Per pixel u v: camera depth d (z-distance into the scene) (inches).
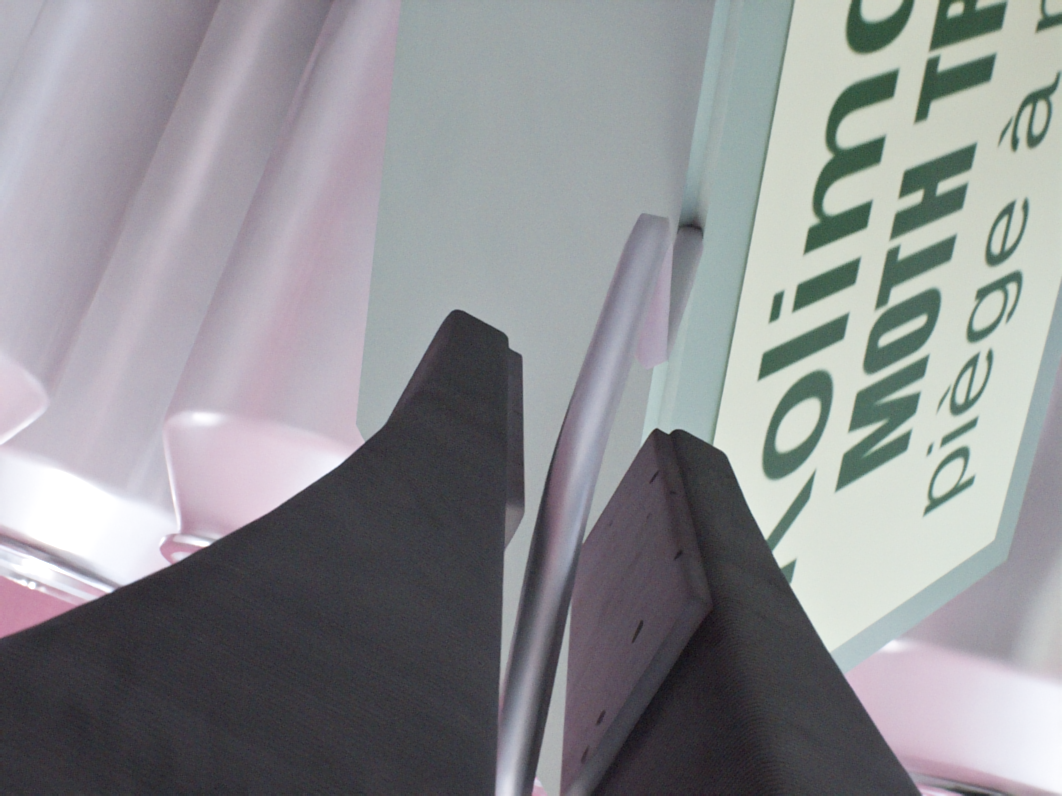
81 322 11.57
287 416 10.01
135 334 14.07
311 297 10.21
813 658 3.76
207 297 14.29
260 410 10.09
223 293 10.76
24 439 13.84
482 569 3.27
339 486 3.28
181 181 14.30
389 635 2.83
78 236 11.13
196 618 2.55
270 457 10.05
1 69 10.61
